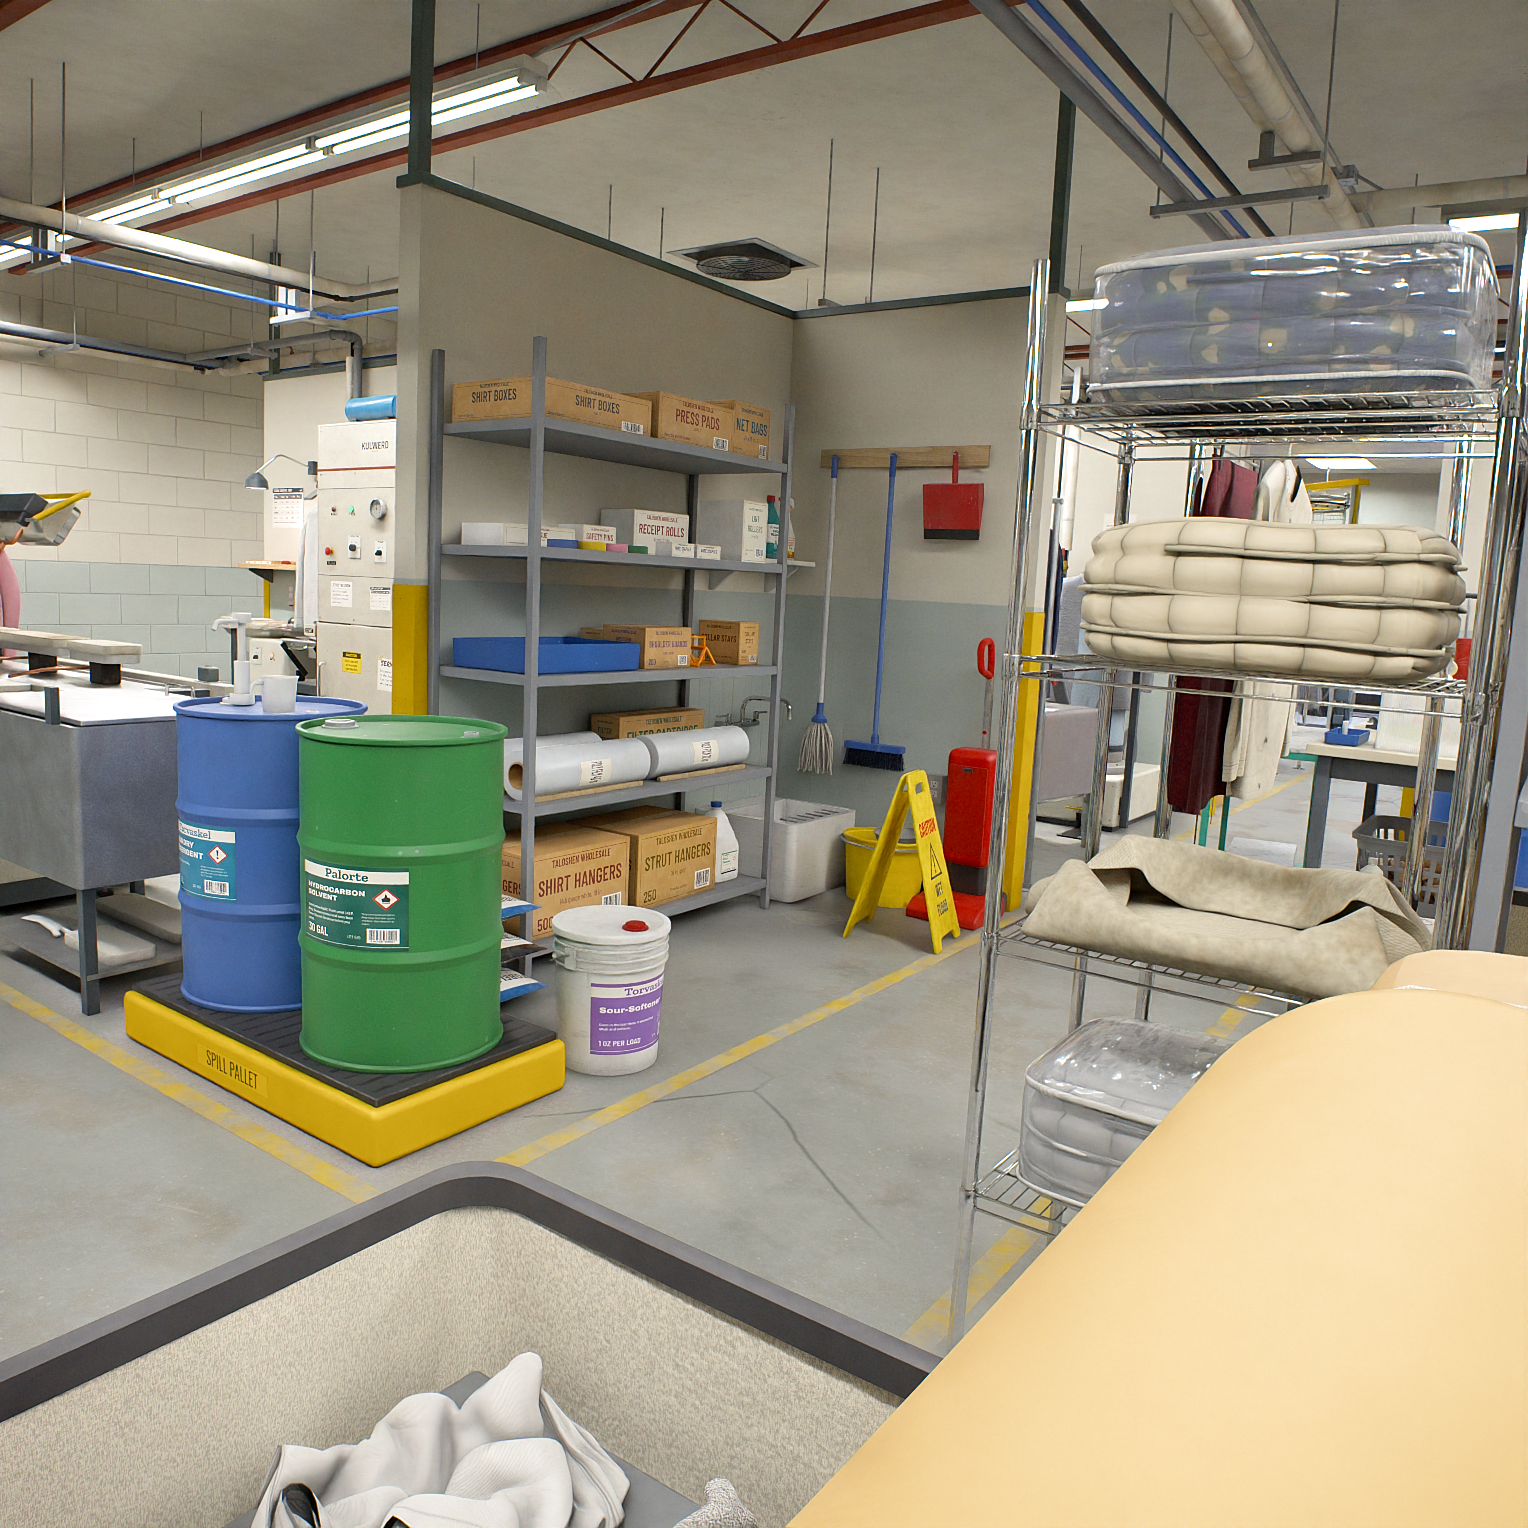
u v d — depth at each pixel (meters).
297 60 4.483
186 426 8.058
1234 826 6.908
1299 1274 0.157
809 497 5.148
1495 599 1.367
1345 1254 0.161
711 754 4.316
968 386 4.671
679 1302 0.905
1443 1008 0.268
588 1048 2.988
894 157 5.278
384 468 5.381
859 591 5.045
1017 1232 2.339
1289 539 1.530
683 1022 3.398
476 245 3.696
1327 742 3.575
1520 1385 0.137
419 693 3.735
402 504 3.673
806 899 4.820
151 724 3.222
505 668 3.599
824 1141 2.699
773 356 5.030
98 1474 0.766
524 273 3.869
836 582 5.107
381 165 4.799
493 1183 1.002
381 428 5.371
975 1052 1.822
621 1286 0.939
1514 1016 0.265
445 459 3.708
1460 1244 0.165
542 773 3.602
